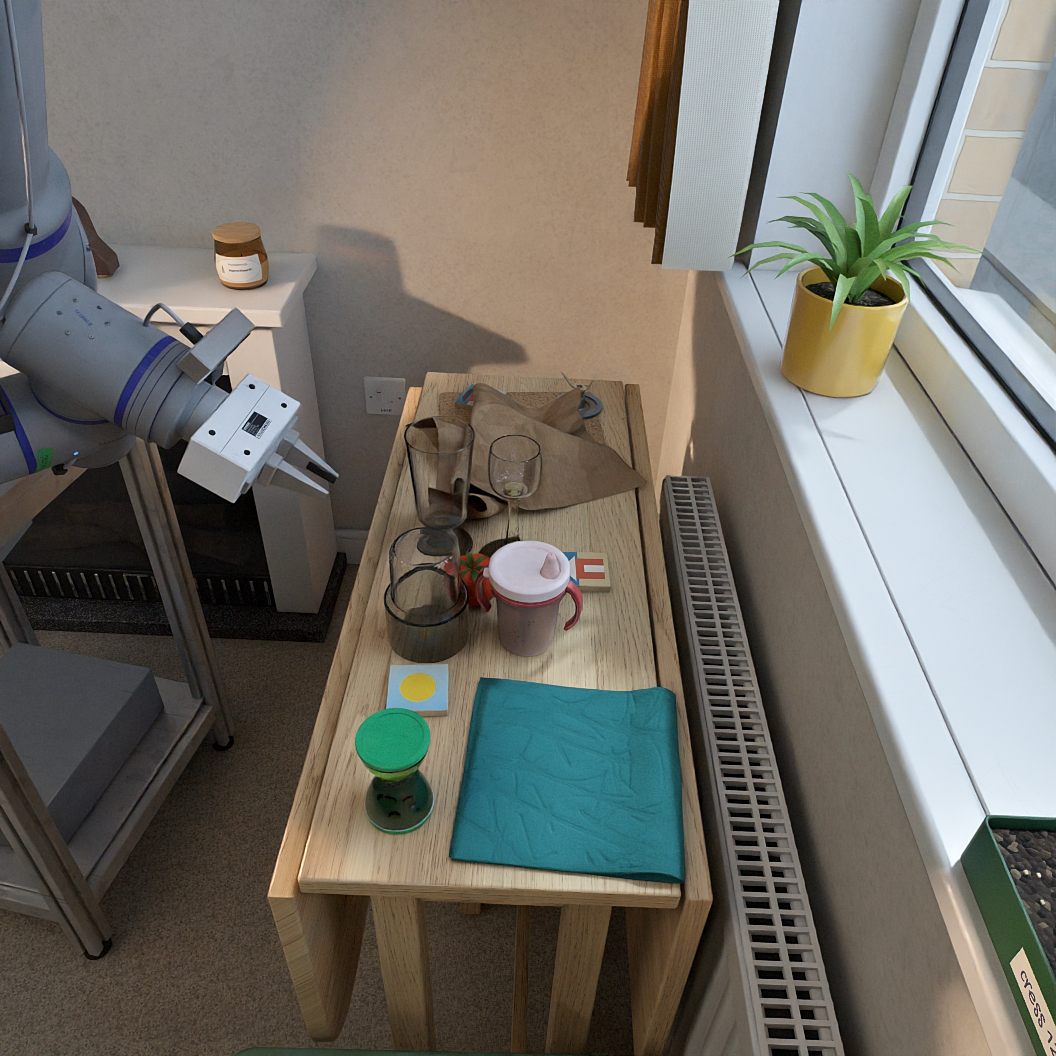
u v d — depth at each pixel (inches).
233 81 56.51
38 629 73.08
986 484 32.02
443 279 64.56
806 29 38.43
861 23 38.24
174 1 53.76
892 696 22.47
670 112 39.55
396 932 30.64
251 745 64.91
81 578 72.64
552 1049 36.64
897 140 39.38
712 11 36.33
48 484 41.08
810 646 32.75
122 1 53.83
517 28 54.23
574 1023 34.99
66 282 30.95
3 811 42.89
